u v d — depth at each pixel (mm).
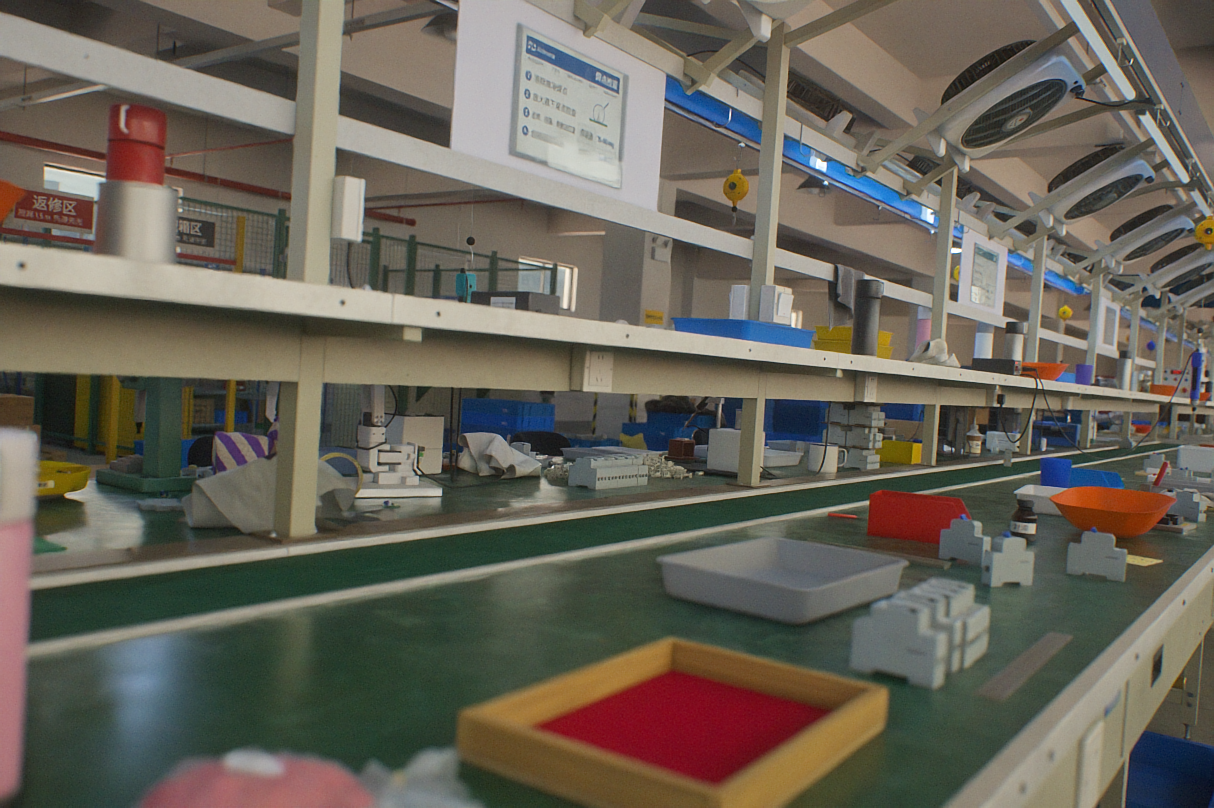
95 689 767
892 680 929
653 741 717
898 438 4204
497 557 1394
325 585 1159
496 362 1668
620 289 10036
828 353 2222
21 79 8724
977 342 4320
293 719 732
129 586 1094
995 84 2699
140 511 1578
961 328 34584
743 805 589
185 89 1239
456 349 1591
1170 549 1907
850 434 3323
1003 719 837
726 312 21515
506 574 1285
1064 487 2678
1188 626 1744
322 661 874
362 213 1393
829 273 2794
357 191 1384
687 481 2565
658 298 10137
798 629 1098
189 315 1221
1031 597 1359
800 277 18652
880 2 2261
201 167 11569
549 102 1793
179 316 1211
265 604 1031
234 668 839
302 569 1236
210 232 5910
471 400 7479
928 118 2804
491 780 648
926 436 3500
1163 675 1498
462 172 1630
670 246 10245
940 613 979
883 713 793
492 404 7352
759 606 1135
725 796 569
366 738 705
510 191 1725
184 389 8632
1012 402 4280
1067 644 1110
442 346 1566
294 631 961
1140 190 4301
